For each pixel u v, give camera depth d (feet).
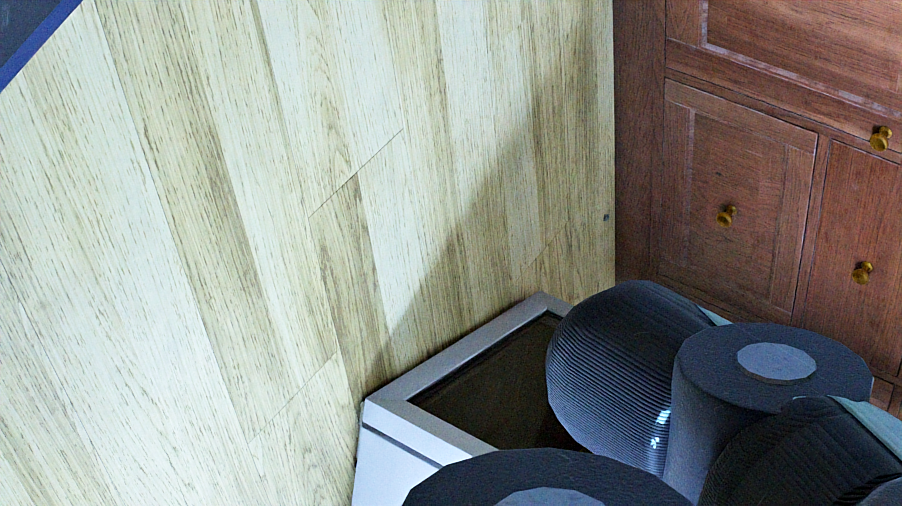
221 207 4.542
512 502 0.296
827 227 6.583
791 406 0.439
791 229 6.770
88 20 3.664
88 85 3.768
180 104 4.152
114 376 4.386
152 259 4.330
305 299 5.224
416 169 5.564
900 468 0.397
